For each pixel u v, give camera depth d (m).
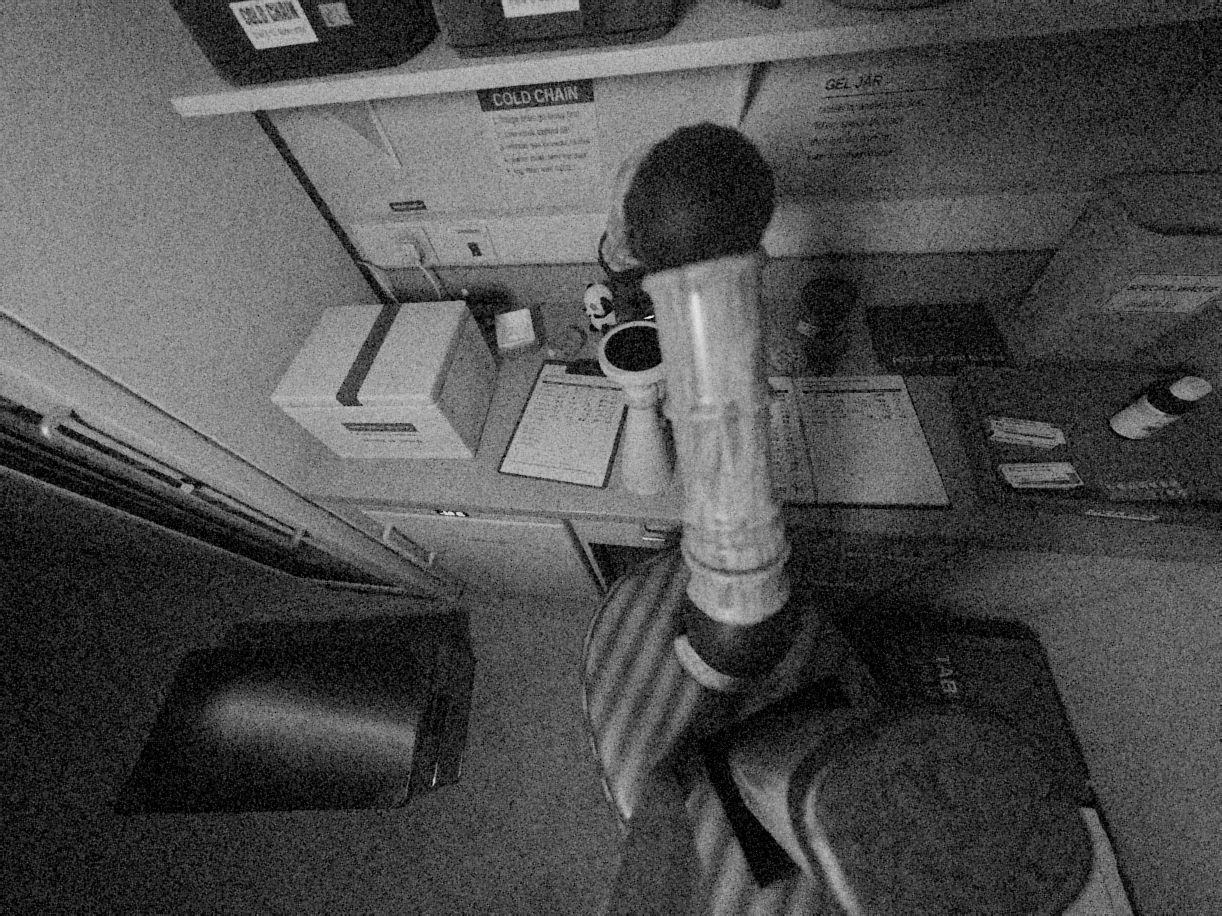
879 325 0.899
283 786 1.085
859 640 1.426
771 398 0.313
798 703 0.585
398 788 1.049
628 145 0.782
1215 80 0.611
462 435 0.800
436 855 1.252
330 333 0.797
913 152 0.736
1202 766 0.717
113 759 1.485
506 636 1.558
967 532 0.672
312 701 1.185
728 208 0.250
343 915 1.205
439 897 1.203
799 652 0.527
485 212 0.908
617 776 0.482
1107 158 0.713
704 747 0.699
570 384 0.926
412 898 1.208
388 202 0.931
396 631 1.612
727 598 0.381
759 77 0.678
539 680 1.469
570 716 1.402
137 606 1.787
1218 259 0.618
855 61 0.649
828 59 0.651
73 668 1.675
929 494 0.698
